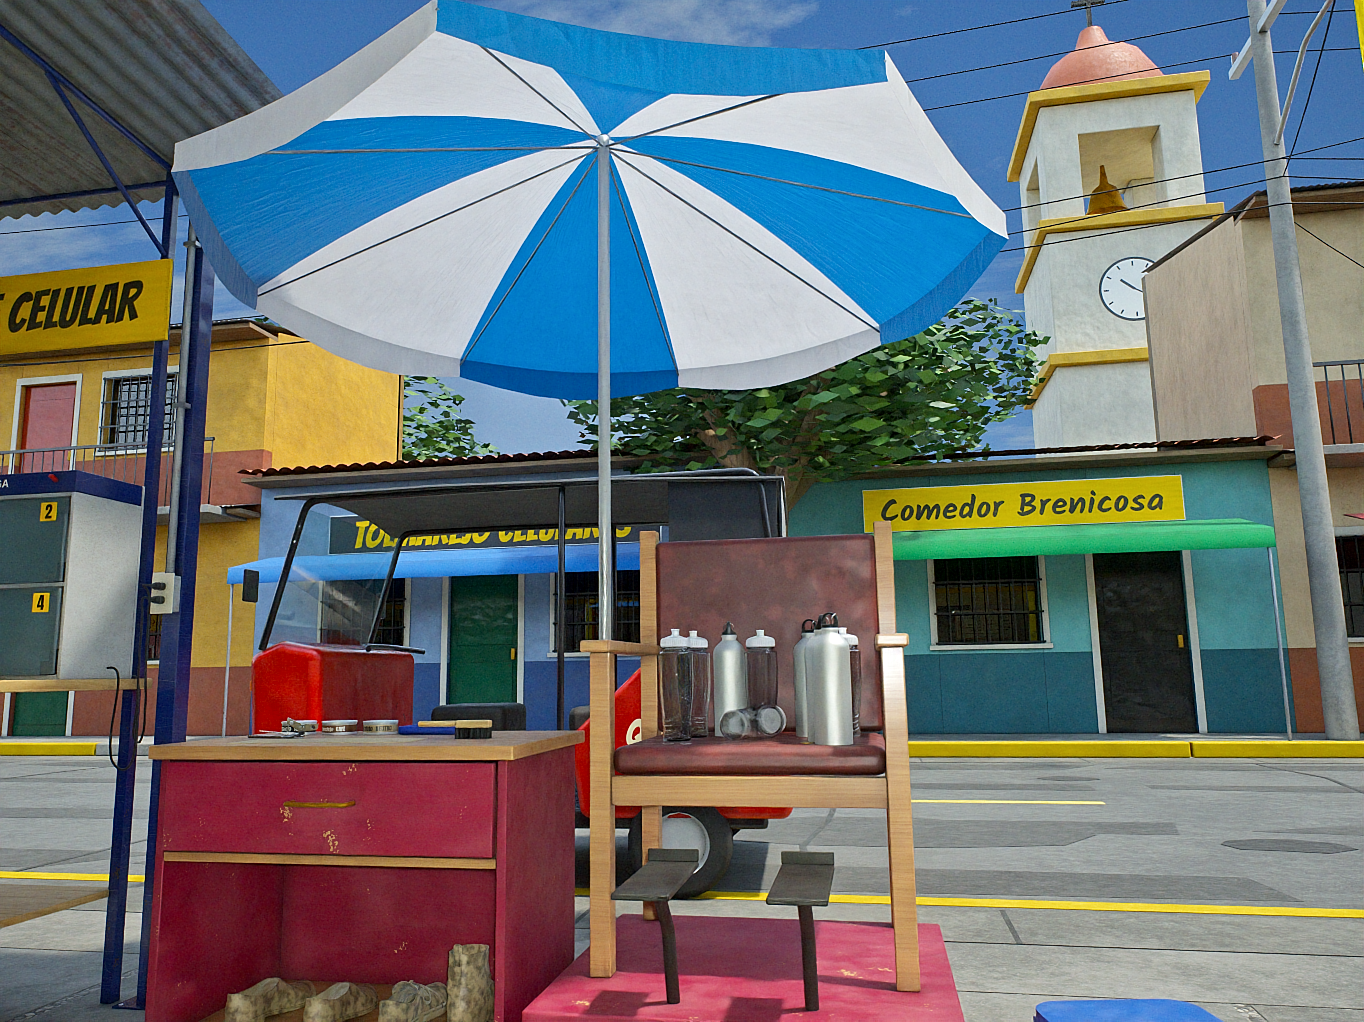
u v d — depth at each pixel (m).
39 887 2.755
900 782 1.933
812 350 3.529
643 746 2.084
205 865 2.283
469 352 3.617
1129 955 2.976
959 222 2.685
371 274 3.121
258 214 2.572
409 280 3.206
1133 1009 1.647
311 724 2.362
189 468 2.883
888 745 1.948
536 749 2.152
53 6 2.409
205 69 2.652
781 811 3.794
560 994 1.891
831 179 2.766
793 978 1.968
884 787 1.947
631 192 3.093
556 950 2.285
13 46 2.551
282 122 1.946
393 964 2.489
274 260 2.866
